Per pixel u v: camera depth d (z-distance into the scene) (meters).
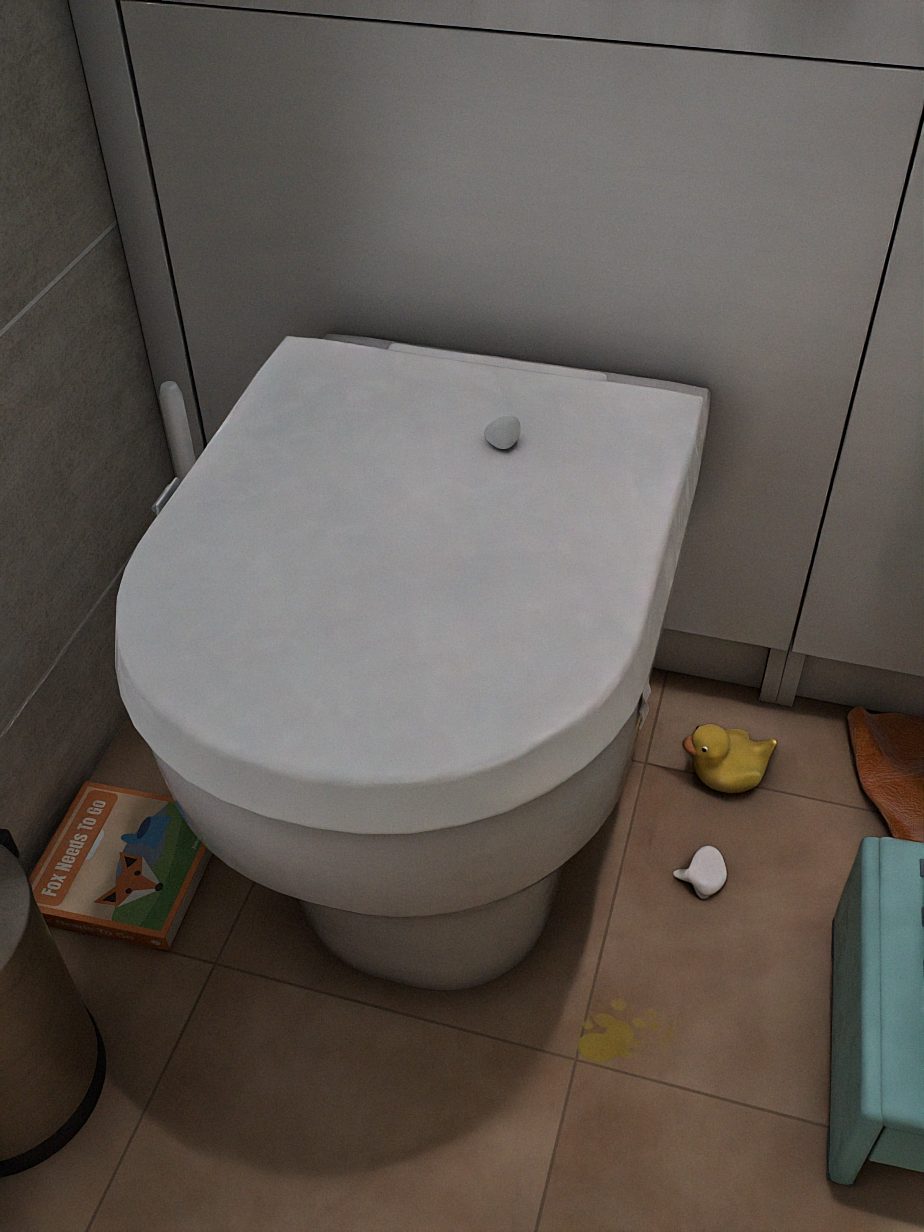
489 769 0.705
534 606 0.791
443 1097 1.017
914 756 1.256
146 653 0.768
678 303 1.010
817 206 0.923
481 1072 1.032
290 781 0.706
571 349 1.069
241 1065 1.039
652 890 1.156
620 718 0.764
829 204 0.920
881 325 0.973
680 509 0.880
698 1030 1.056
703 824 1.209
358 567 0.820
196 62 0.985
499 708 0.731
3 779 1.105
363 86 0.960
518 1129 0.997
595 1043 1.047
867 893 1.000
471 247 1.029
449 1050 1.046
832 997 1.076
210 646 0.771
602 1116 1.004
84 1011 1.003
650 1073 1.029
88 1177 0.975
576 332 1.056
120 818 1.198
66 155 1.020
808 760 1.265
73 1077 0.971
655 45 0.880
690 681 1.346
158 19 0.970
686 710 1.316
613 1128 0.996
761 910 1.139
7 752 1.103
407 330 1.104
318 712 0.731
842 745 1.278
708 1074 1.028
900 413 1.021
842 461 1.069
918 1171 0.968
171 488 0.901
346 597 0.800
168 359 1.206
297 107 0.987
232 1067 1.038
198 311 1.155
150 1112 1.012
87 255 1.078
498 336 1.081
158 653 0.768
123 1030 1.064
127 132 1.047
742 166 0.919
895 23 0.825
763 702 1.323
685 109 0.902
